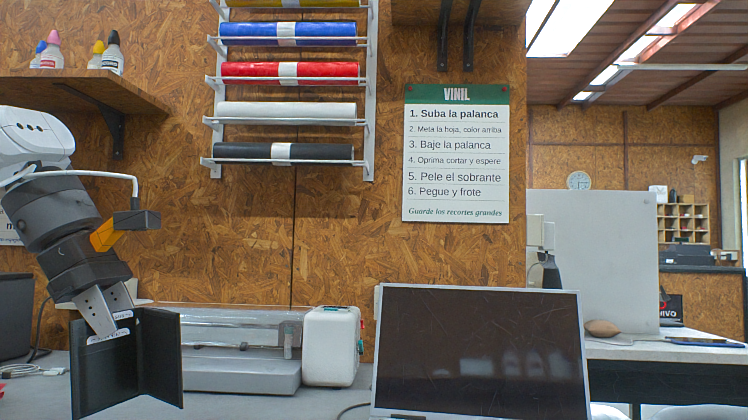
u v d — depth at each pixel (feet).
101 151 3.710
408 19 3.552
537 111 20.182
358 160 3.591
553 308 2.261
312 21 3.701
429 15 3.484
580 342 2.185
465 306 2.323
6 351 3.155
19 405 2.357
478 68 3.599
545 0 12.346
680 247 14.717
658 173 19.697
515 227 3.487
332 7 3.556
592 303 4.332
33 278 3.656
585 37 13.941
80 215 1.890
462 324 2.292
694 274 14.097
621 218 4.380
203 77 3.713
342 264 3.534
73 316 3.615
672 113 19.866
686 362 3.526
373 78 3.620
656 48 14.153
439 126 3.563
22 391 2.579
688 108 19.847
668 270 14.096
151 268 3.612
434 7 3.368
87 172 1.854
